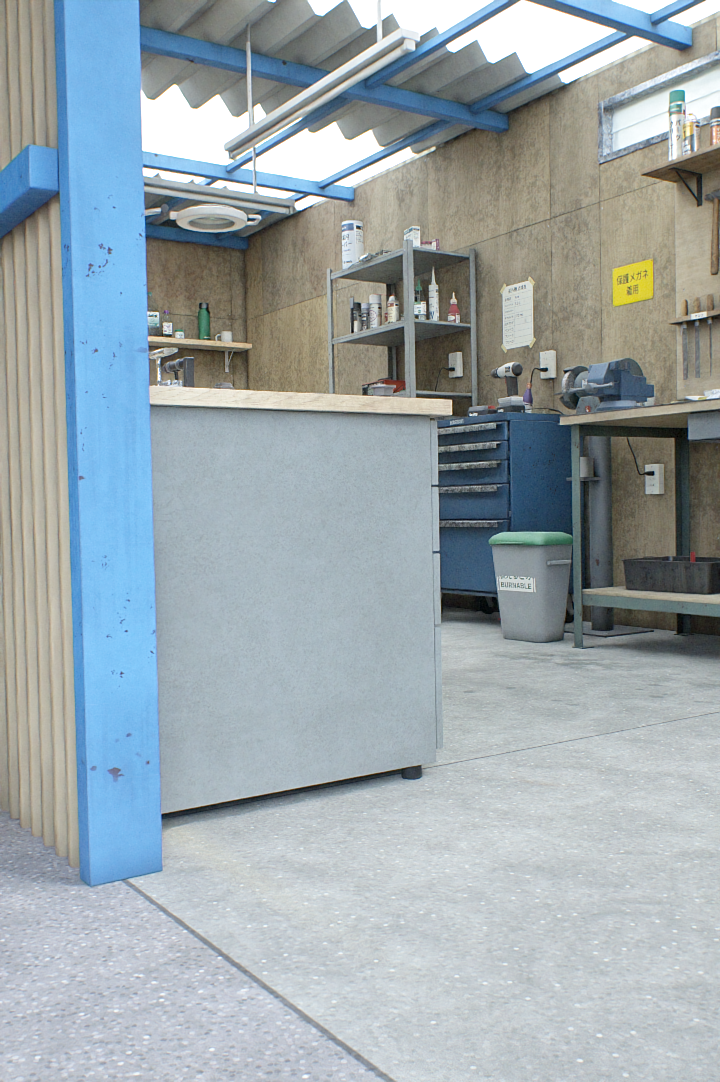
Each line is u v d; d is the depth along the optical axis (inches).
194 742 71.62
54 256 62.58
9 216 65.81
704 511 165.56
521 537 160.69
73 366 59.52
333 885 59.78
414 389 200.37
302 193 237.27
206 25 164.54
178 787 71.02
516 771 84.24
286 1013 44.78
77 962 50.29
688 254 164.26
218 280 283.80
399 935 52.64
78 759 61.15
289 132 202.89
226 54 167.14
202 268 281.19
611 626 171.74
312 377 261.03
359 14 160.28
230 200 196.94
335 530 77.55
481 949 50.78
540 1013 44.30
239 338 287.47
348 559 78.21
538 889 58.48
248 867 63.08
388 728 80.40
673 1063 40.16
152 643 62.15
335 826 70.79
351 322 218.00
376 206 235.96
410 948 51.07
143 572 61.78
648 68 171.63
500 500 176.81
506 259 201.27
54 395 63.18
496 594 179.55
